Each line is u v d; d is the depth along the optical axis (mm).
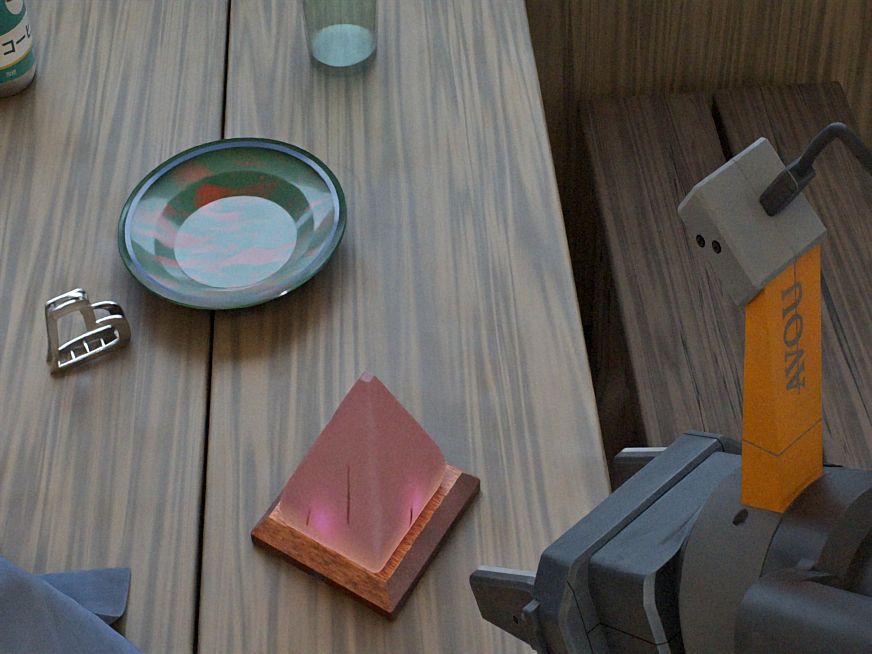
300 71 1192
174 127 1149
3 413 958
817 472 544
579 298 1937
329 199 1055
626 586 589
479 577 673
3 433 947
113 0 1266
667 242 1519
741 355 1412
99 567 876
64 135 1146
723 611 544
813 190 1566
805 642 476
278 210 1070
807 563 515
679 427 1355
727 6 1703
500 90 1169
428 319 1004
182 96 1175
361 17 1240
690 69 1748
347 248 1053
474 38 1216
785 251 494
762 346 505
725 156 1643
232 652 835
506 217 1070
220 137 1144
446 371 972
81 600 859
